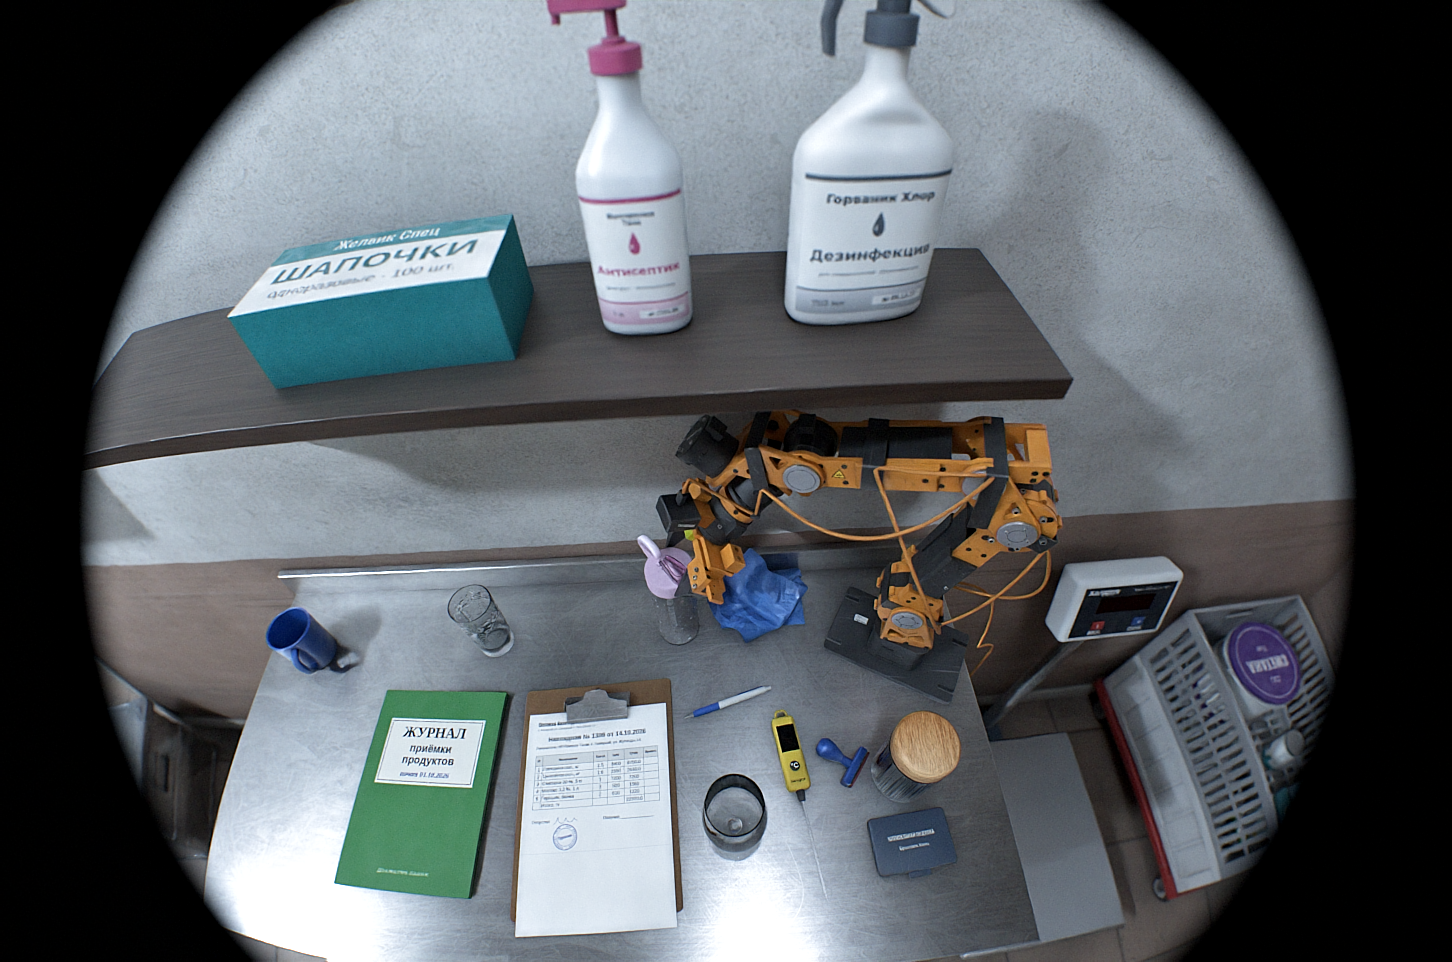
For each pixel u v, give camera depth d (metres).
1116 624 0.998
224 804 0.741
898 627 0.782
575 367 0.439
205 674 1.325
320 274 0.411
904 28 0.304
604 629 0.927
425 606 0.963
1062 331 0.637
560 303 0.500
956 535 0.651
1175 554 1.052
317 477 0.773
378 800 0.749
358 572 0.939
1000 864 0.689
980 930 0.642
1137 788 1.367
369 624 0.942
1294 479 0.877
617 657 0.895
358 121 0.429
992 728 1.555
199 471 0.745
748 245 0.549
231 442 0.423
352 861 0.696
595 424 0.725
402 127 0.439
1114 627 1.002
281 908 0.656
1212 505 0.927
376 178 0.470
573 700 0.848
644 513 0.873
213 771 1.549
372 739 0.805
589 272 0.534
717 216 0.524
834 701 0.840
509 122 0.446
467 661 0.896
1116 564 0.977
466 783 0.767
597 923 0.662
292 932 0.637
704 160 0.483
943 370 0.424
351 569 0.943
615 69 0.319
